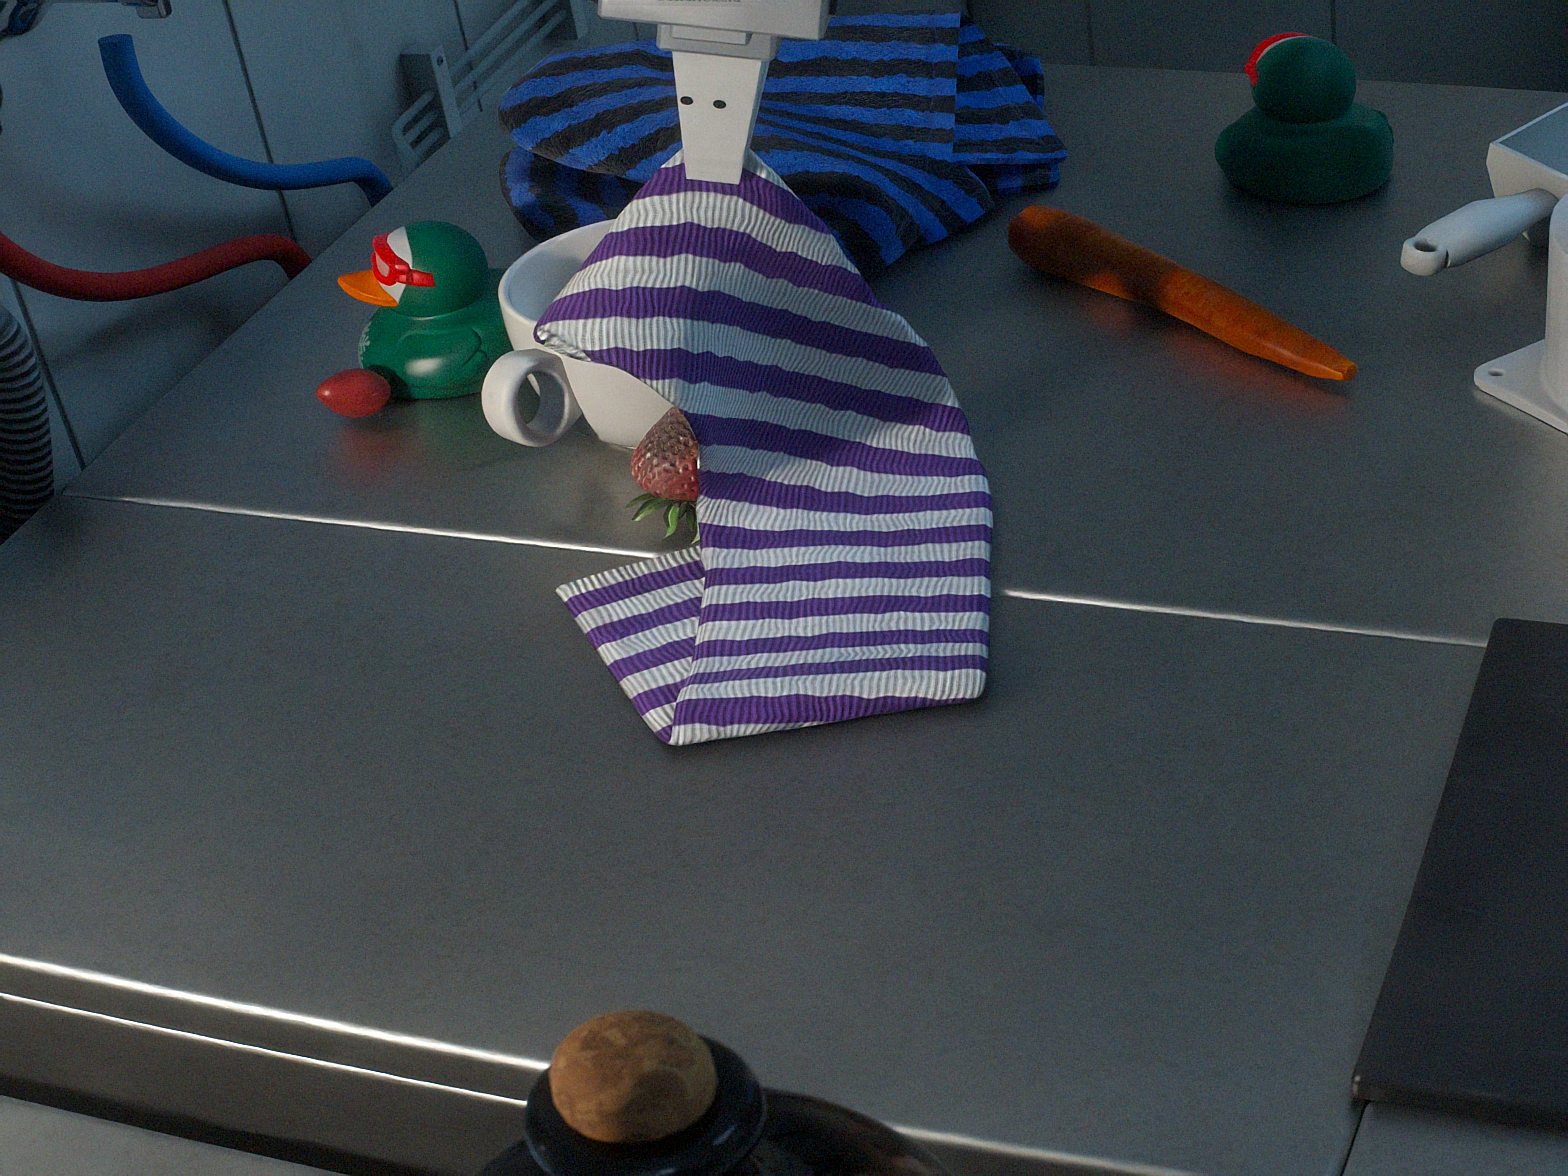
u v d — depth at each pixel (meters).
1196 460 0.910
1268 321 0.952
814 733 0.804
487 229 1.131
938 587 0.856
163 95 1.164
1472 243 0.960
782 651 0.829
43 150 1.090
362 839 0.784
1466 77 2.071
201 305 1.218
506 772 0.805
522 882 0.759
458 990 0.723
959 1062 0.677
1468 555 0.843
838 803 0.774
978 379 0.974
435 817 0.790
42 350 1.112
